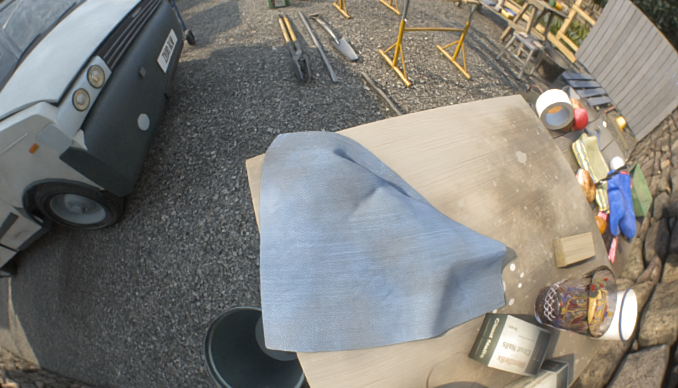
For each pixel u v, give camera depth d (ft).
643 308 0.533
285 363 2.715
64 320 2.429
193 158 4.286
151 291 3.145
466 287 0.790
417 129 1.113
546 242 0.860
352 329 0.750
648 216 1.240
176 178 4.094
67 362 1.900
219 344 2.019
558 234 0.872
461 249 0.782
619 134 4.997
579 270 0.779
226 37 6.362
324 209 0.926
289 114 4.697
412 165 1.027
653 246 0.795
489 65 5.768
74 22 1.421
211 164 4.218
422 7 7.391
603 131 1.602
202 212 3.790
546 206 0.939
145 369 2.466
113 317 2.802
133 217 3.739
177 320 2.991
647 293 0.554
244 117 4.664
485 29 7.051
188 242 3.573
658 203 1.112
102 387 1.942
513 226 0.902
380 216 0.875
